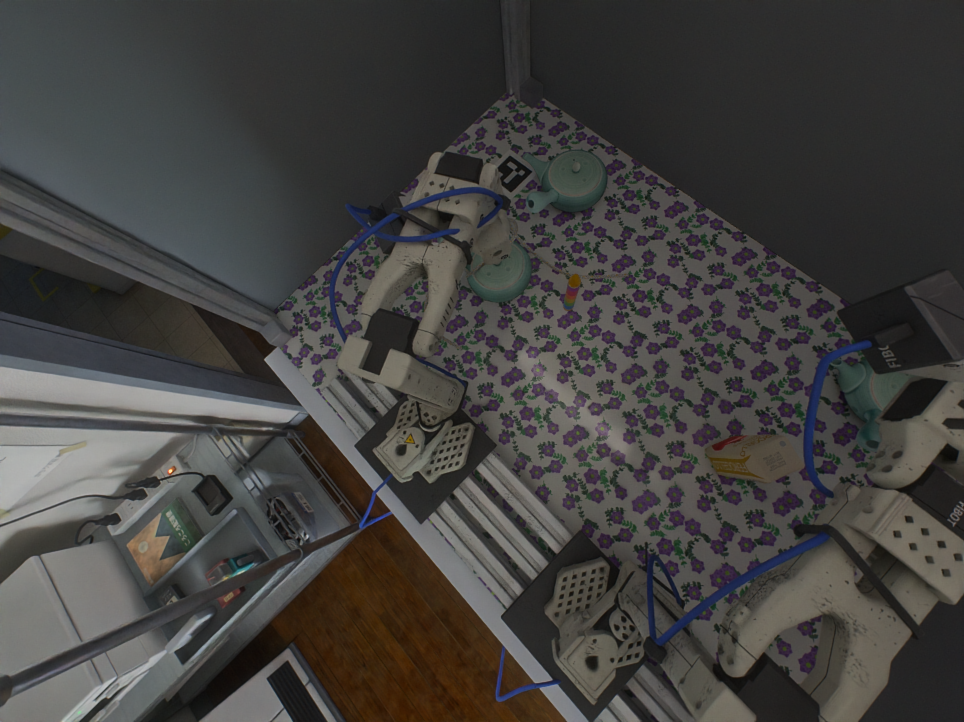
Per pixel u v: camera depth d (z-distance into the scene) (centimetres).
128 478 98.5
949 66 28.1
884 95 31.9
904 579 19.0
